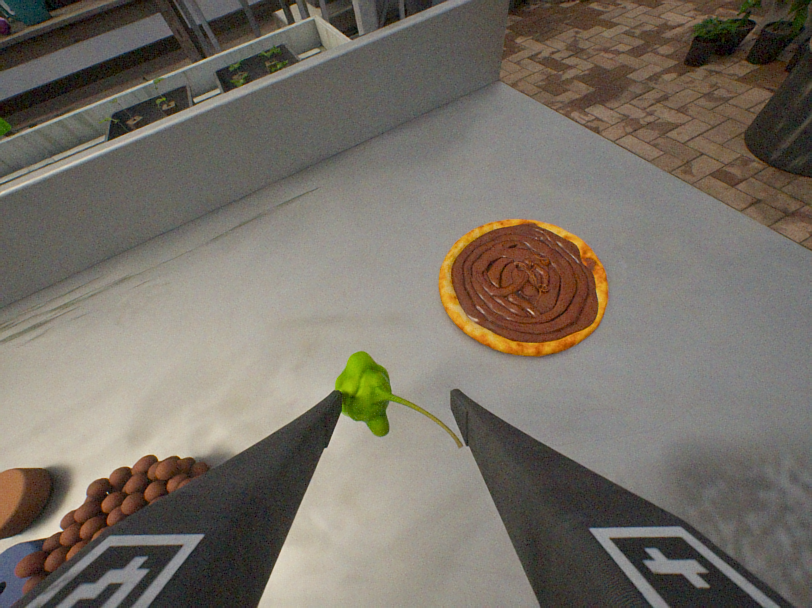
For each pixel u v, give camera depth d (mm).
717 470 170
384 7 2127
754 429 176
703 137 1453
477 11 340
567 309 221
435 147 364
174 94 829
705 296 220
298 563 179
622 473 176
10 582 181
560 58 2024
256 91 301
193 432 231
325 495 195
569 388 204
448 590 163
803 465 165
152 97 818
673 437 181
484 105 392
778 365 191
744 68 1660
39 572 165
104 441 239
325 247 308
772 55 1604
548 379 209
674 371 199
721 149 1392
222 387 246
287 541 186
